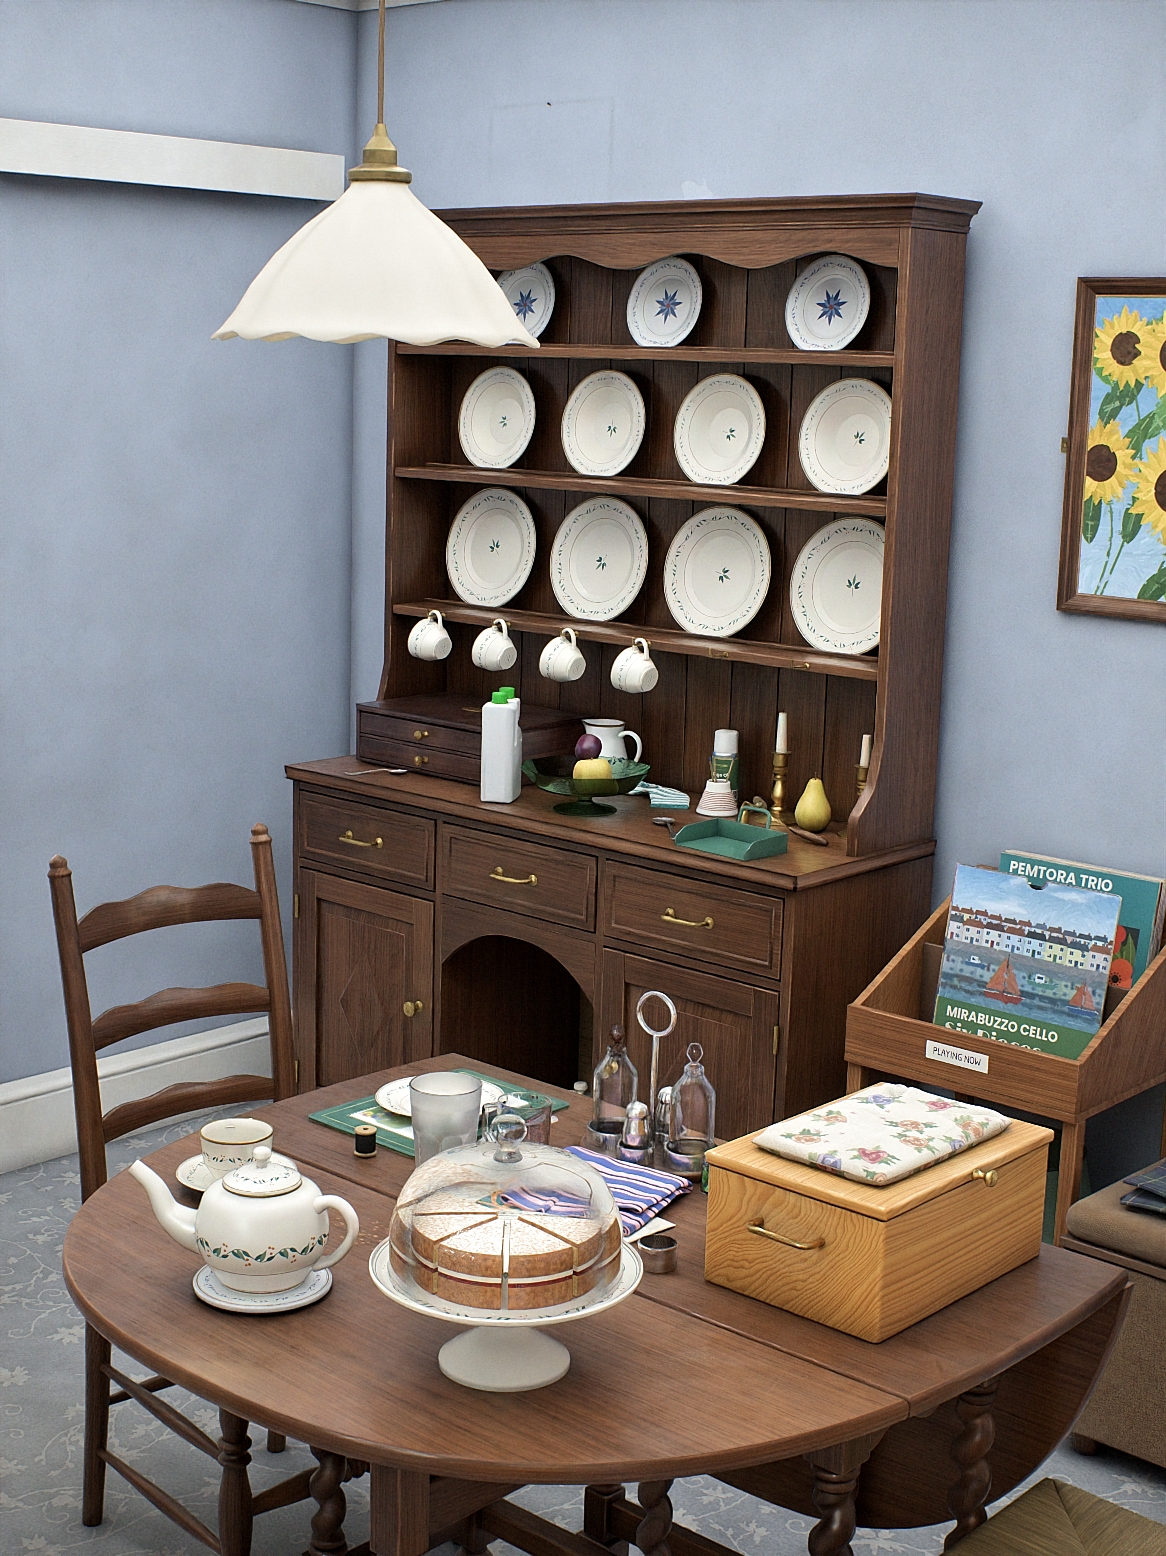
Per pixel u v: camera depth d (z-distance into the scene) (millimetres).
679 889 3921
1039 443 3850
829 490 4045
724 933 3867
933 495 3901
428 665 4829
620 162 4411
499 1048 4548
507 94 4594
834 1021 3904
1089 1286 2373
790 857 3873
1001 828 4001
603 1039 4097
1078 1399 2490
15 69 4244
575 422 4469
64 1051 4689
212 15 4573
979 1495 2487
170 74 4517
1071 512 3811
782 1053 3814
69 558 4513
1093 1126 3946
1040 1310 2309
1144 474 3716
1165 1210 3351
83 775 4621
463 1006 4446
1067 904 3666
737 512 4252
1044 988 3686
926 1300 2278
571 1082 4739
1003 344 3874
